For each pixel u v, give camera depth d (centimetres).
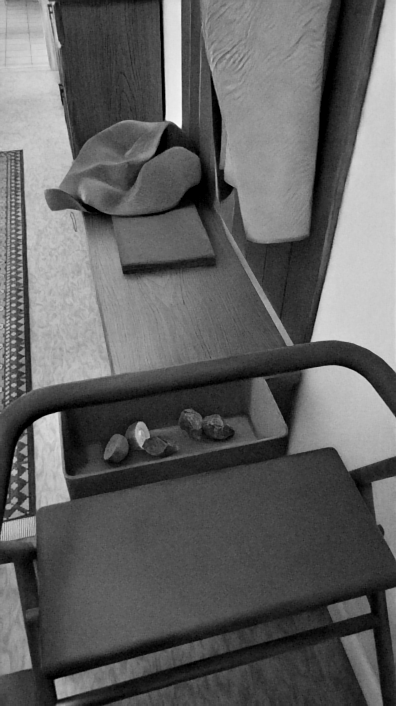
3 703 102.7
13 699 103.2
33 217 240.3
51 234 230.0
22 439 149.0
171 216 149.3
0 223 234.7
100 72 193.7
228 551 68.2
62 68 190.7
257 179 89.8
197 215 149.5
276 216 91.5
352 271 86.0
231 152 89.2
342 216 86.4
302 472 77.2
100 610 62.6
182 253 136.1
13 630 113.1
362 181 78.9
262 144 86.1
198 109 156.0
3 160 282.2
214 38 78.1
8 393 161.5
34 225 235.2
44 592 64.1
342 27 74.7
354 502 73.8
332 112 81.1
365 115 75.4
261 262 123.4
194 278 132.6
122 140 164.2
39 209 245.8
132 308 123.4
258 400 103.7
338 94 78.6
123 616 62.2
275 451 91.7
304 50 74.2
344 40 74.7
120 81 197.4
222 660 74.8
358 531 70.6
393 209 72.5
